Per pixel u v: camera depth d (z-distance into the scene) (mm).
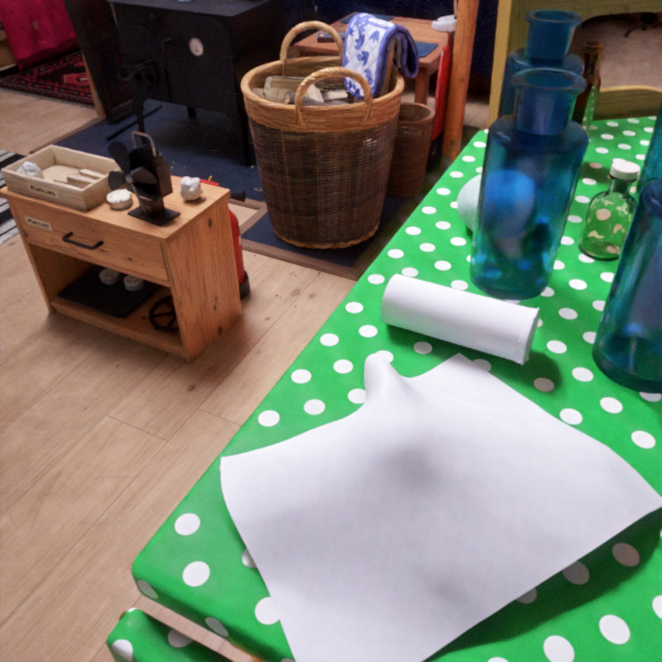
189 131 2890
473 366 566
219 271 1673
